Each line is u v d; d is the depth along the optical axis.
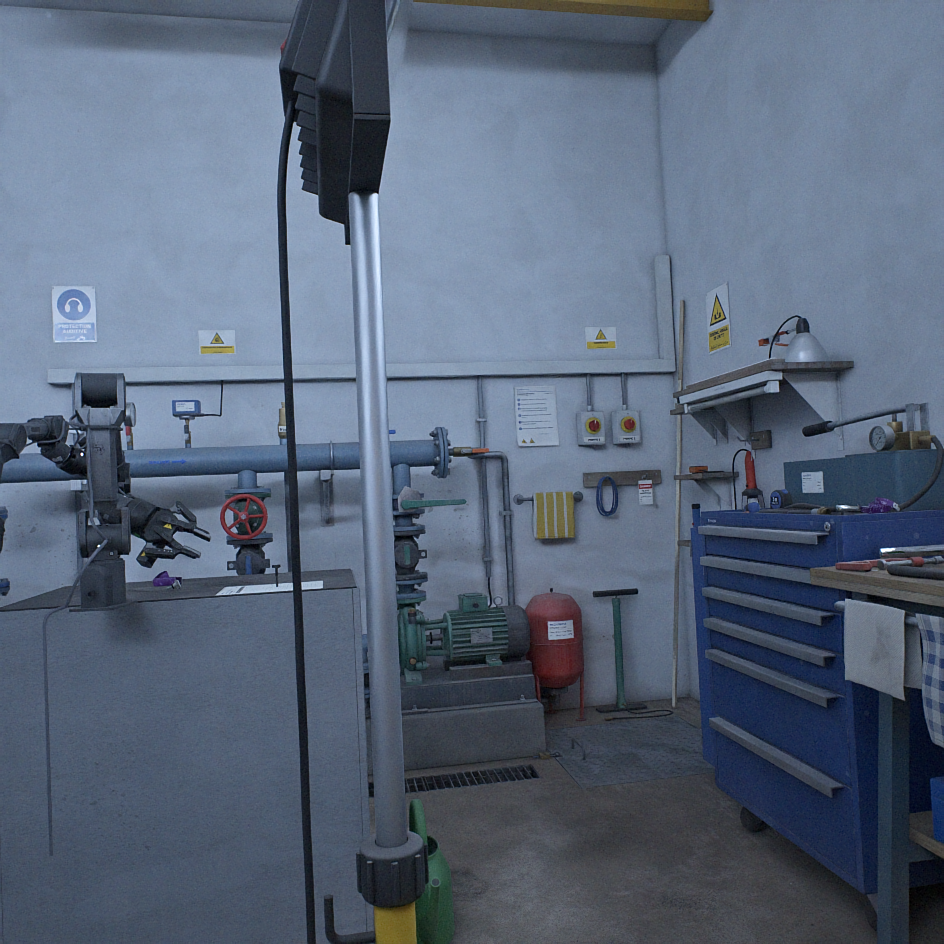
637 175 3.954
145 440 3.486
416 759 3.033
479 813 2.593
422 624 3.207
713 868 2.149
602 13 3.381
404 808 0.607
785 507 2.159
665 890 2.045
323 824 1.568
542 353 3.830
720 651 2.333
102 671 1.505
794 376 2.659
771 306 3.062
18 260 3.420
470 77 3.817
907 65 2.315
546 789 2.774
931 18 2.218
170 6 3.505
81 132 3.486
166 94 3.558
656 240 3.960
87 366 3.454
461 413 3.747
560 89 3.898
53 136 3.465
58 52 3.481
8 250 3.414
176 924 1.512
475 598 3.285
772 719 2.079
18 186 3.431
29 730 1.478
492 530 3.753
